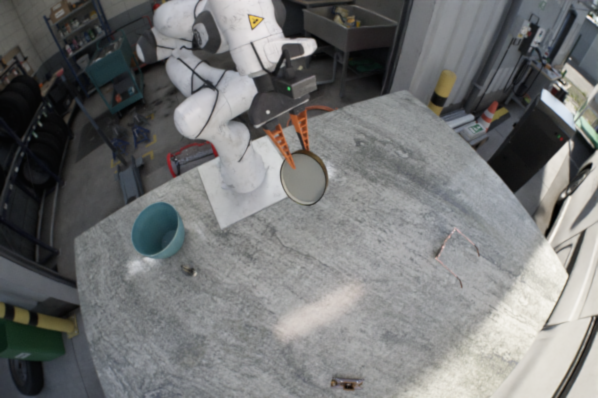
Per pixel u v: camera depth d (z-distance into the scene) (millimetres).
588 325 357
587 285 505
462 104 2034
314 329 608
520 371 498
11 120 1049
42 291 885
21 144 1121
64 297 1097
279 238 738
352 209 792
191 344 566
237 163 690
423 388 510
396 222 771
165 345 554
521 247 720
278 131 403
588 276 535
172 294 635
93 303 583
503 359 522
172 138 2105
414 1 945
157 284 646
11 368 607
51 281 1021
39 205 1687
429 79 1424
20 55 1097
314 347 583
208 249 713
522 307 604
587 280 525
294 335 598
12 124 1091
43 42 1550
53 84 1757
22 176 1345
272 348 578
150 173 1892
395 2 1736
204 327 595
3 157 1089
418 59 1199
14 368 640
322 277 681
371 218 777
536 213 1757
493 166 1450
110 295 608
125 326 564
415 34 1099
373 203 804
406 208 797
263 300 644
